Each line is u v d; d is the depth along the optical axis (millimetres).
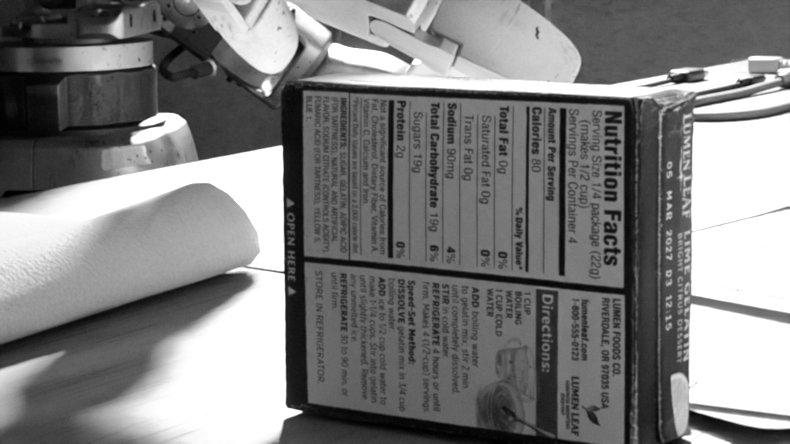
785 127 930
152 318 502
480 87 373
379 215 381
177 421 398
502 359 369
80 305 484
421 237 376
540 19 507
